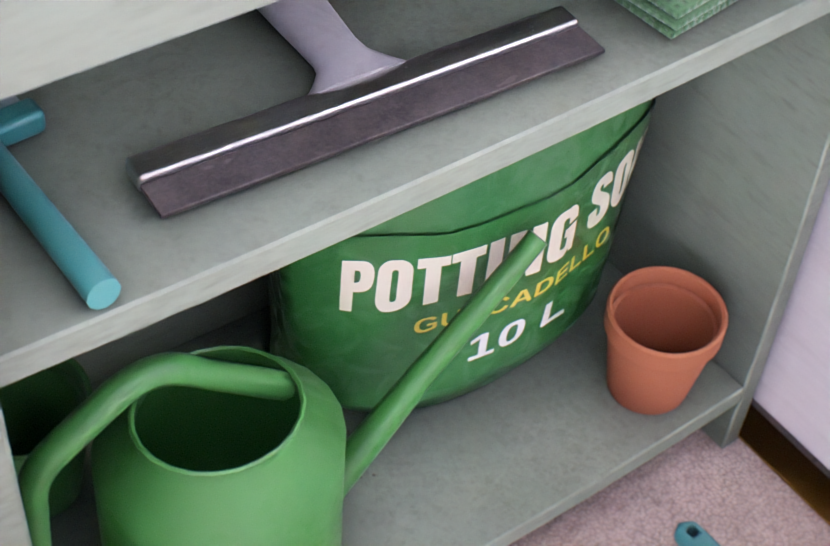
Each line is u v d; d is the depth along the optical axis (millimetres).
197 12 505
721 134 972
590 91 717
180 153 660
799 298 990
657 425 1003
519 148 696
